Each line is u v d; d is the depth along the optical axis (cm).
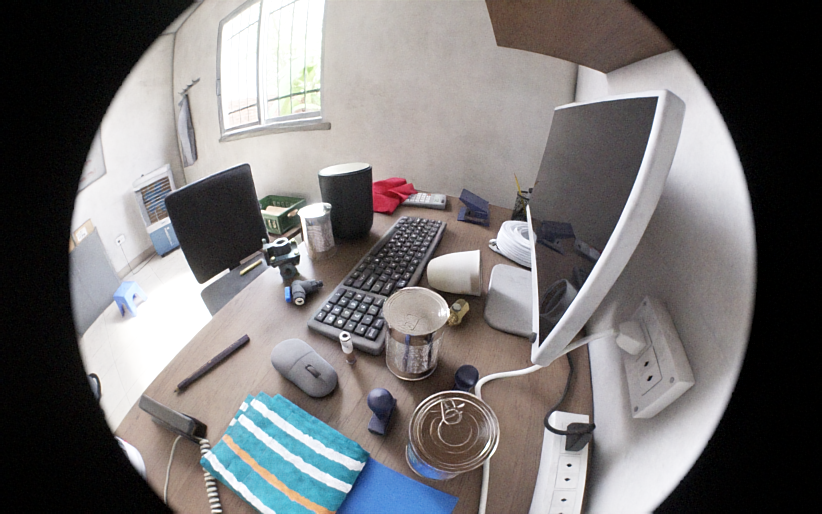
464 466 14.4
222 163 154.9
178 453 15.2
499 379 31.9
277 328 36.9
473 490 19.2
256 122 123.0
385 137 103.7
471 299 45.5
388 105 94.1
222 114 127.7
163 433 16.3
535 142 81.9
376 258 51.2
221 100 120.3
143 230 155.7
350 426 25.6
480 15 57.5
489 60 69.1
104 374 56.1
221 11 68.3
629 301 26.8
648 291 22.4
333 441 22.1
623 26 12.2
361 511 16.5
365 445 23.7
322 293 44.8
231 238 88.8
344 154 115.9
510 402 28.7
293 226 133.7
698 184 12.8
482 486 19.2
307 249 52.5
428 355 28.5
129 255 141.3
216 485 14.3
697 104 9.3
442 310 28.3
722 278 9.1
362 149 111.1
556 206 29.9
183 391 23.3
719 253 9.8
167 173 140.9
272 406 24.6
